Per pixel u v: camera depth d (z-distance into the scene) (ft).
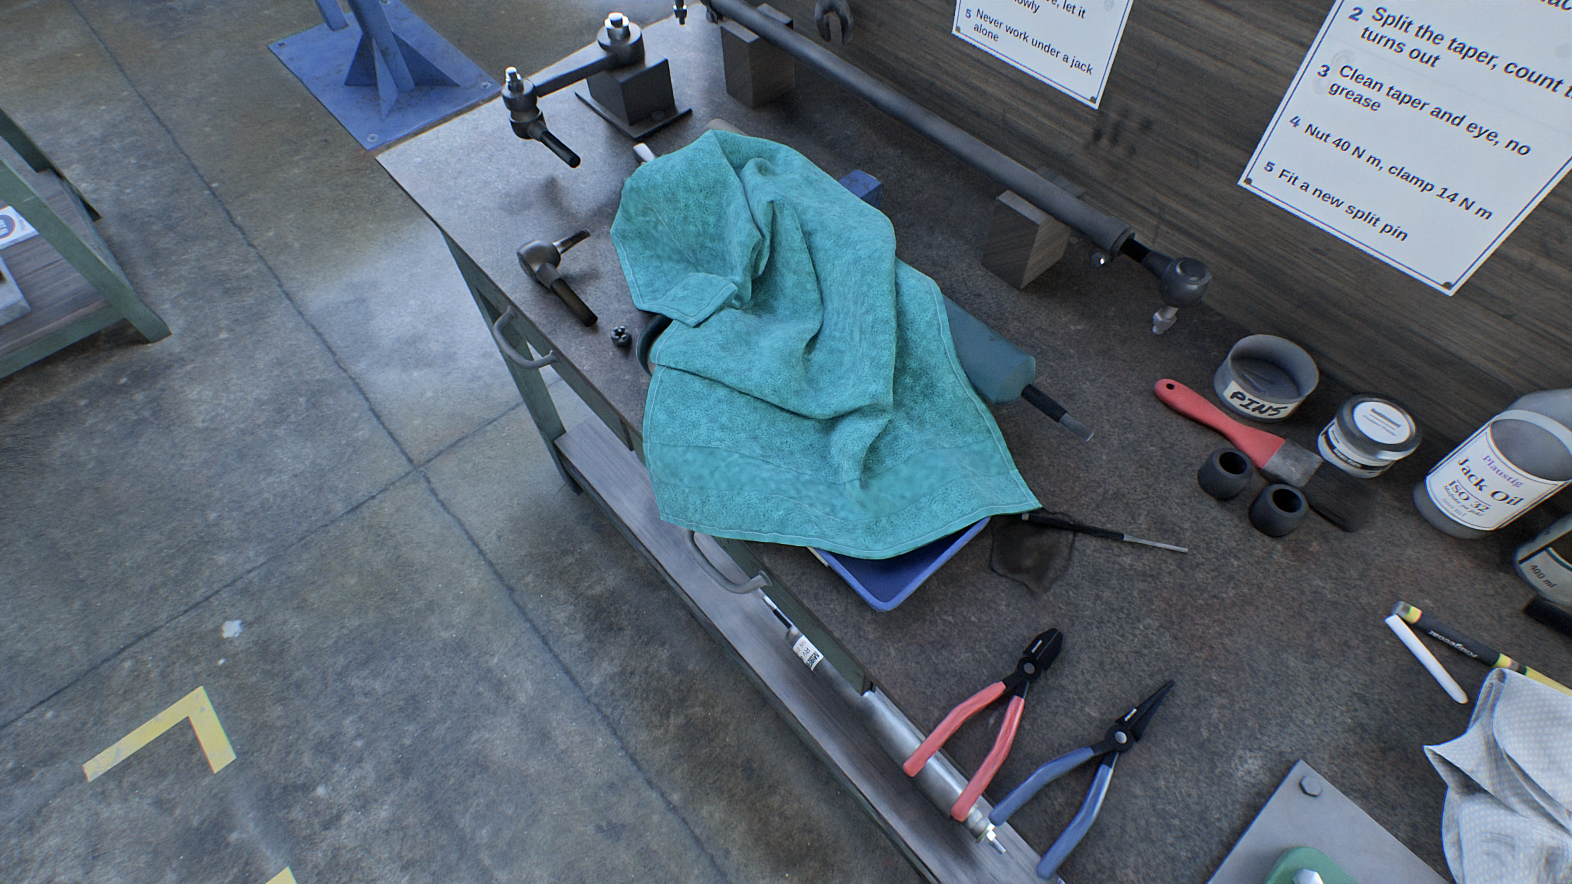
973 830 4.017
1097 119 2.924
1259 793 2.090
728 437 2.618
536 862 4.569
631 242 3.248
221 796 4.804
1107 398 2.800
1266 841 2.011
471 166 3.587
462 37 9.342
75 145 8.375
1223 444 2.685
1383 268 2.465
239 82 8.941
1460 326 2.393
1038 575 2.437
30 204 5.670
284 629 5.378
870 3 3.438
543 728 4.980
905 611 2.387
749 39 3.508
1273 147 2.506
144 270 7.316
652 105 3.688
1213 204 2.770
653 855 4.575
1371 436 2.492
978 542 2.506
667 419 2.699
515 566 5.594
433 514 5.838
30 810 4.786
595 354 2.965
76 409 6.449
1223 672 2.265
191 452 6.191
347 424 6.304
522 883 4.512
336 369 6.616
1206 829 2.046
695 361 2.717
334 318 6.932
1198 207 2.819
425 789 4.799
